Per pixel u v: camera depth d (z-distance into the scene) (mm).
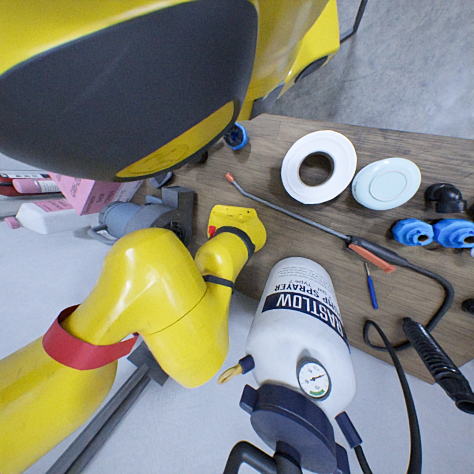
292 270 408
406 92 876
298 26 64
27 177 911
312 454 183
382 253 369
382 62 874
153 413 327
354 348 551
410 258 377
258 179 455
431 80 829
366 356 533
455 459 355
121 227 476
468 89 794
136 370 363
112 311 164
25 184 666
